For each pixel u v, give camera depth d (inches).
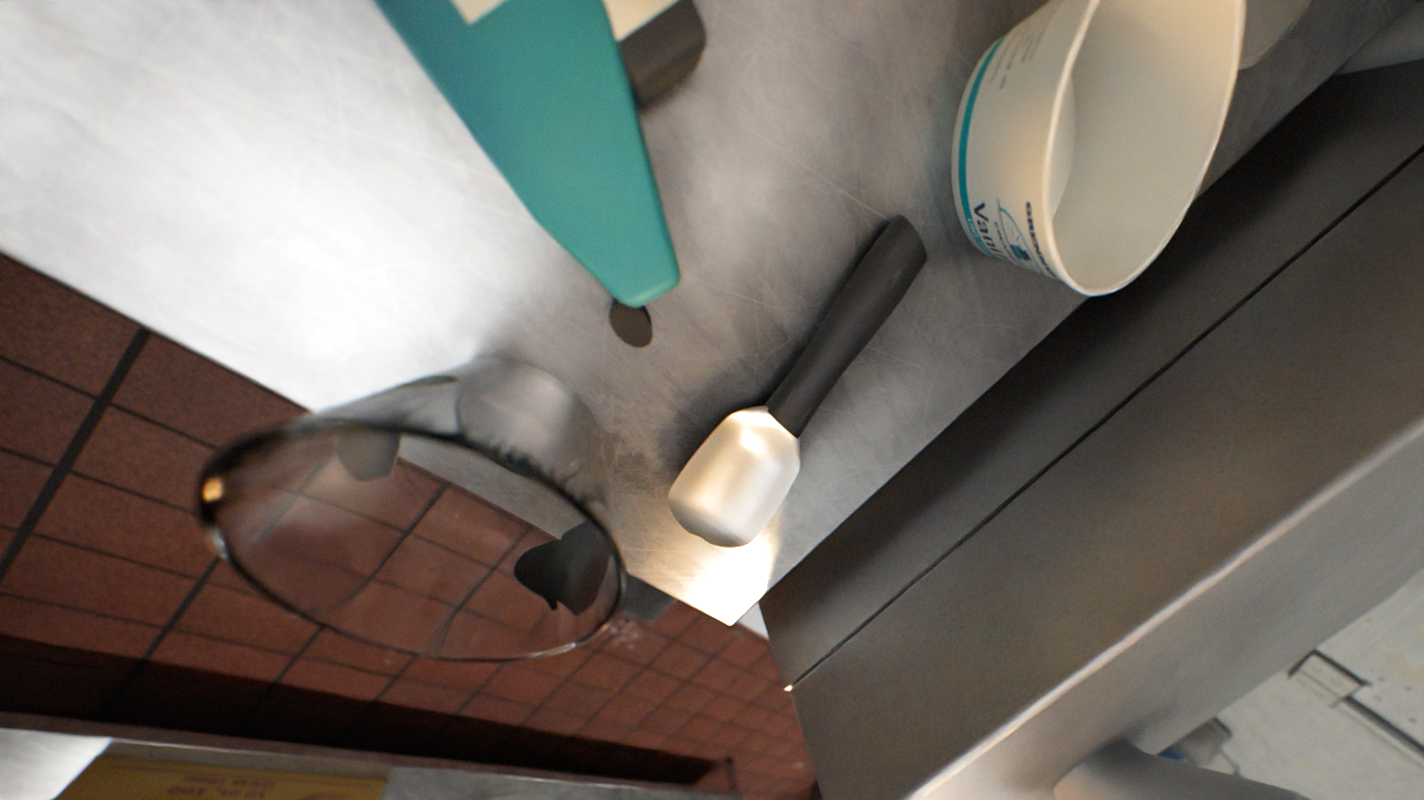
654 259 6.59
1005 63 6.85
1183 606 8.55
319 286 6.30
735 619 14.25
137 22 4.65
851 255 8.84
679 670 57.73
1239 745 60.02
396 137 5.76
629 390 8.76
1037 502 11.31
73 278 5.46
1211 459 9.29
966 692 10.00
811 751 11.76
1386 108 10.82
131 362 23.78
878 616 12.64
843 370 9.58
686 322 8.42
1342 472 7.87
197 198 5.45
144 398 24.70
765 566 13.30
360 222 6.08
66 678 31.46
